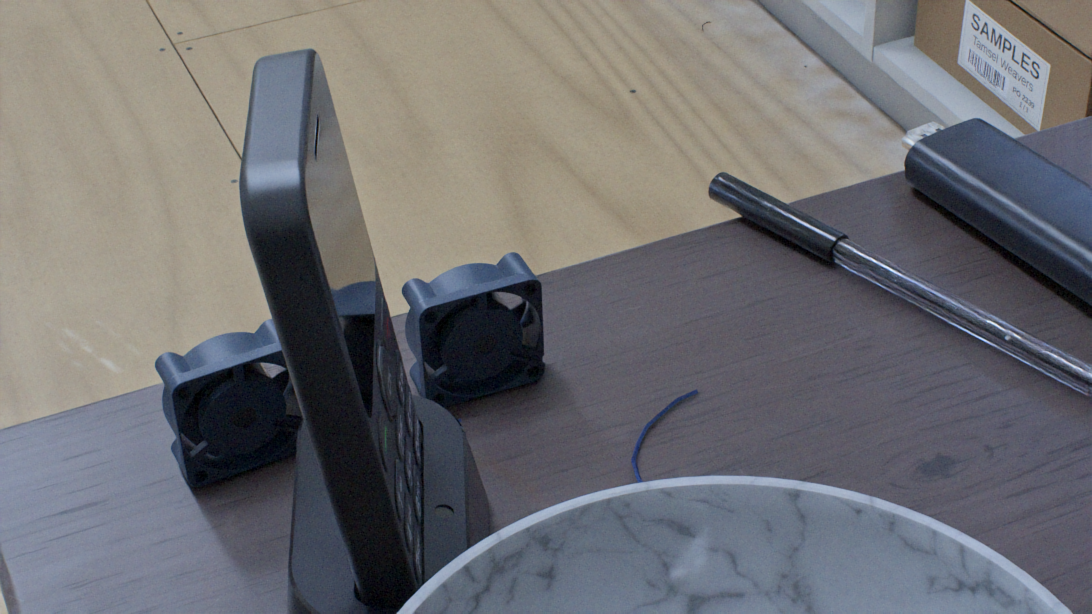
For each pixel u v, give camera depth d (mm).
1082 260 497
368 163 1922
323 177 358
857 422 472
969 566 345
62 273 1788
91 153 1953
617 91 2018
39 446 474
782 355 494
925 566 353
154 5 2200
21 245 1827
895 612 360
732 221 542
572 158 1918
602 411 478
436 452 432
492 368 479
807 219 526
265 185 337
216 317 1727
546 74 2051
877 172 1882
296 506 409
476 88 2032
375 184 1892
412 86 2039
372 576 388
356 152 1939
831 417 474
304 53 369
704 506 362
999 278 517
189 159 1938
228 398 449
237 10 2185
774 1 2128
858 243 532
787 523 362
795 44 2085
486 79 2046
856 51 1989
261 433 459
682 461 463
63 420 482
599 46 2095
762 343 498
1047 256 506
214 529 449
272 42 2124
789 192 1859
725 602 370
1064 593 425
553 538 356
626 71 2051
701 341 499
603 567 364
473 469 439
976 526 442
